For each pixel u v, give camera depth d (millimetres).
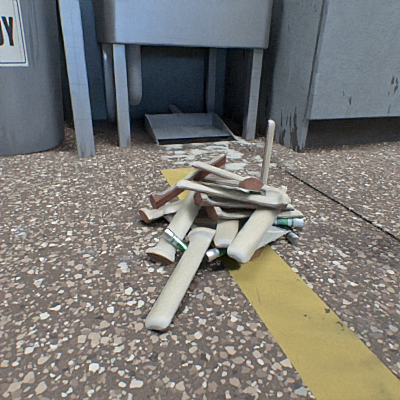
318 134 961
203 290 385
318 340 324
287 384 280
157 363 295
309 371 293
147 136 1027
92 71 1161
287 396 271
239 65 1184
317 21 784
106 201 594
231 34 860
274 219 454
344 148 978
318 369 295
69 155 829
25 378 277
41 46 770
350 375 290
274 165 810
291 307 365
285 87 936
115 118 1204
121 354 302
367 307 369
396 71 889
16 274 400
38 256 435
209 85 1271
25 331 322
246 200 446
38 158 799
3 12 683
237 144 977
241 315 351
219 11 827
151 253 423
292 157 877
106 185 661
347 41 803
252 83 956
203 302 367
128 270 415
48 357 296
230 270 422
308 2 806
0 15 682
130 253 449
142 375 284
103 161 795
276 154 897
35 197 599
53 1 794
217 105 1367
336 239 501
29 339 314
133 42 791
